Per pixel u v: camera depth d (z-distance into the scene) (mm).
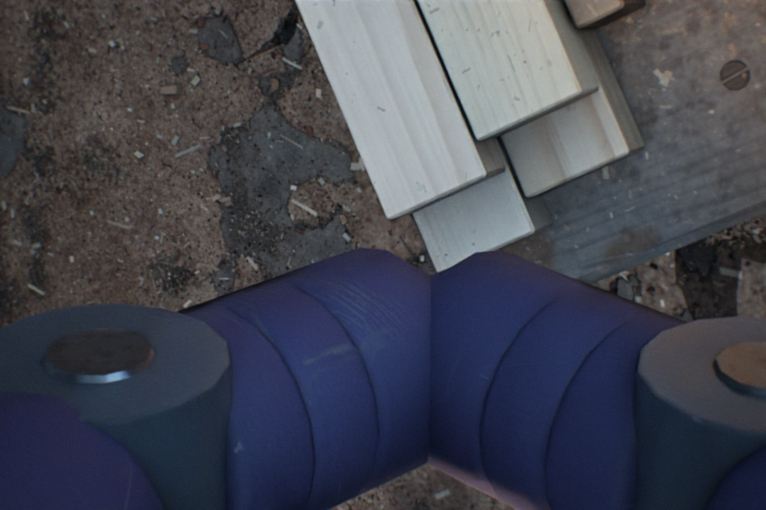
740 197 591
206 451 127
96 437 120
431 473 1557
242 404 131
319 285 143
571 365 135
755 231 1402
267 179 1584
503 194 605
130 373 127
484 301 142
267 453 132
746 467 121
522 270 147
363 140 603
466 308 142
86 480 117
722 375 128
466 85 584
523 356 137
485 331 140
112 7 1628
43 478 115
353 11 597
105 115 1648
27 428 118
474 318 142
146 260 1651
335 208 1560
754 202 589
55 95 1668
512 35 575
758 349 131
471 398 139
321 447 136
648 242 607
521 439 136
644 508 129
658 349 132
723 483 122
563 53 569
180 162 1620
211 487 129
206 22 1588
